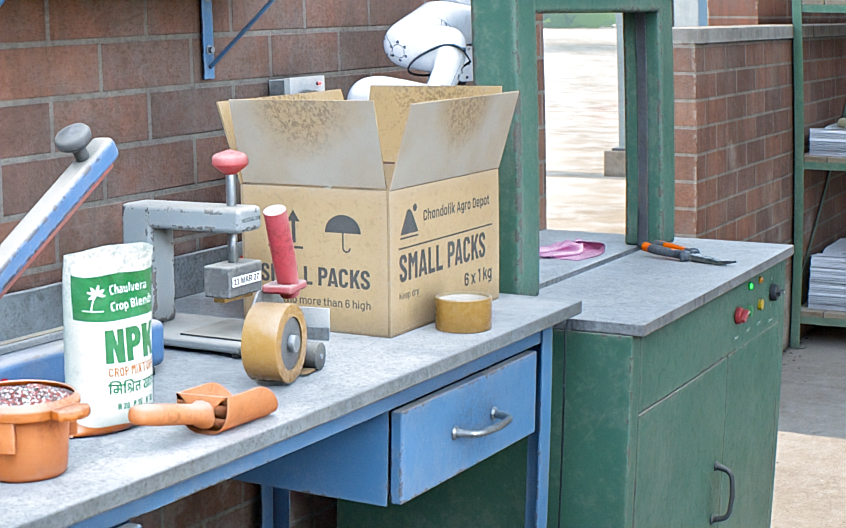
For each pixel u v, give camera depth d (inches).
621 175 462.65
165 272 91.20
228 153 86.36
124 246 73.08
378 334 88.52
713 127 186.64
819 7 210.79
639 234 126.13
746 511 119.56
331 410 74.03
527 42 102.91
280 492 112.81
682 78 181.83
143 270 71.08
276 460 87.60
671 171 125.79
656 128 123.90
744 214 198.82
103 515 64.78
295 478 86.84
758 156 202.91
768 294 119.42
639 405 97.30
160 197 103.20
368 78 105.68
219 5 106.80
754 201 202.29
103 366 69.85
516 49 101.83
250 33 109.64
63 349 76.73
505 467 102.99
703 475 109.30
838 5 208.55
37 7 93.58
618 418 96.74
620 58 461.11
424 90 101.07
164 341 87.75
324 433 77.01
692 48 180.33
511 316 92.18
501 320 91.18
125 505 65.80
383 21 123.05
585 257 121.71
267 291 79.03
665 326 100.08
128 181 100.70
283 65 112.86
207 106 106.40
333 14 117.51
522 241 103.76
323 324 81.84
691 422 105.96
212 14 106.27
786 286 218.17
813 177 228.00
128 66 100.05
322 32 116.49
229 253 87.51
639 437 97.79
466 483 105.26
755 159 201.81
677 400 103.14
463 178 93.47
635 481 98.02
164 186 103.44
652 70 123.44
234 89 108.58
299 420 72.01
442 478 85.79
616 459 97.12
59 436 63.93
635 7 118.04
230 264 87.08
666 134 124.45
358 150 87.27
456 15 108.10
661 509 102.53
